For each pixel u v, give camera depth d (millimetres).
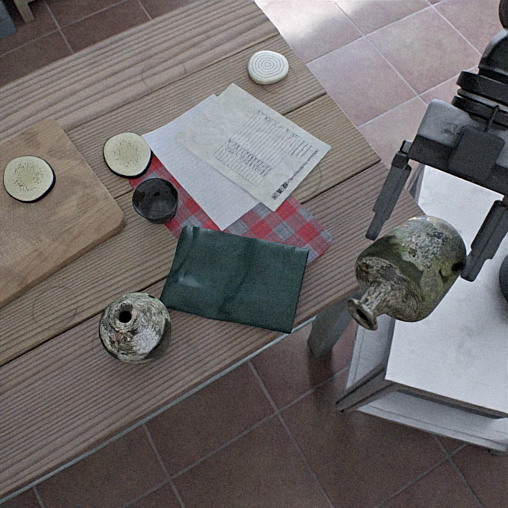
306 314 667
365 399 1096
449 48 1974
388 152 1782
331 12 2056
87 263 699
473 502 1331
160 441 1407
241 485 1360
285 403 1444
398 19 2038
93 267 697
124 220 713
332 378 1471
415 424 1286
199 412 1436
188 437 1410
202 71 835
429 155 400
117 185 749
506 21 373
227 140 776
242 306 655
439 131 391
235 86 821
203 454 1392
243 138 778
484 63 376
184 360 645
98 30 2032
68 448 603
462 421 1277
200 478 1368
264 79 811
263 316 648
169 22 880
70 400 626
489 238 413
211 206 730
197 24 877
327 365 1485
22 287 668
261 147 771
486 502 1330
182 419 1429
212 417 1431
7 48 2006
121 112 803
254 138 779
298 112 799
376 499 1341
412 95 1881
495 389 815
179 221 722
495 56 367
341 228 718
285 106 804
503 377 822
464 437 1272
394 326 859
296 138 778
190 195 738
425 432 1408
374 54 1963
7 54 1992
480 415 1282
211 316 665
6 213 712
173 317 667
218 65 839
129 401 625
